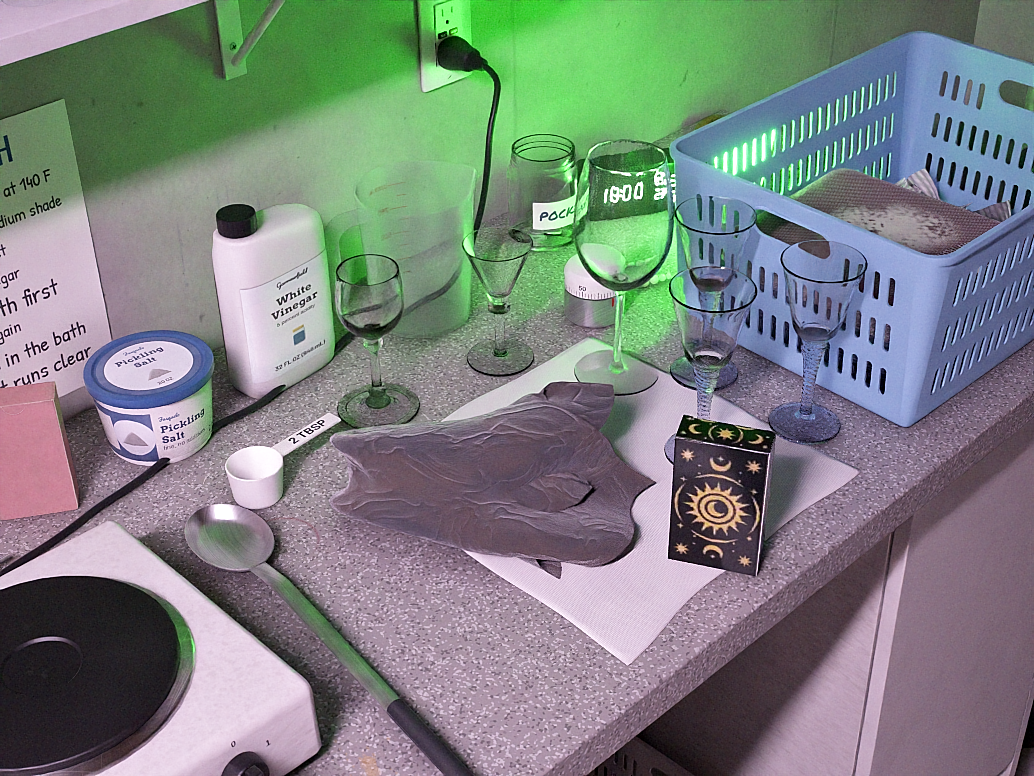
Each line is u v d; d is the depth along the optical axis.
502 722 1.116
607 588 1.232
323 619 1.180
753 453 1.173
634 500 1.324
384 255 1.492
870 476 1.347
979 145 1.691
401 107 1.585
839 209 1.552
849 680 1.634
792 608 1.261
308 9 1.449
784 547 1.270
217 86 1.410
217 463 1.377
